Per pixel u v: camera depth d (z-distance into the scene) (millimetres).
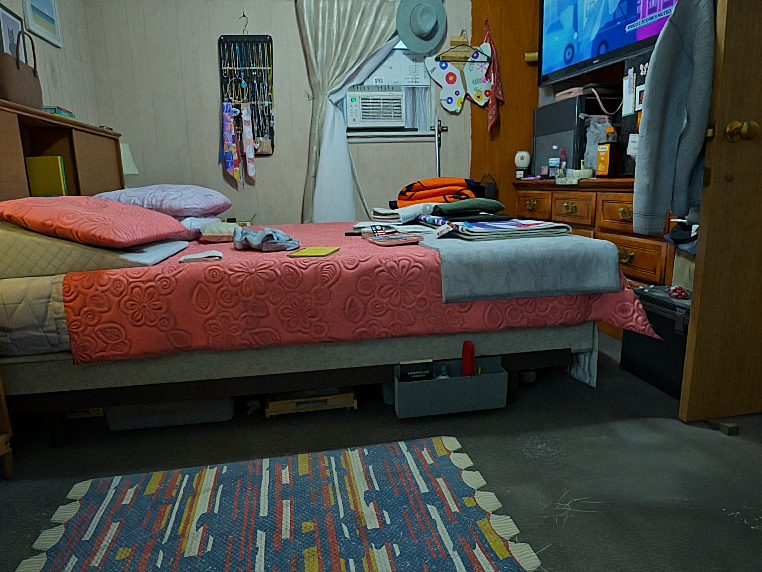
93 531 1148
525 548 1059
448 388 1608
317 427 1639
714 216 1425
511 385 1765
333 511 1204
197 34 3041
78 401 1489
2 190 1649
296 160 3288
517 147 3508
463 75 3305
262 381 1568
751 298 1504
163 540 1115
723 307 1494
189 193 2357
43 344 1435
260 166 3260
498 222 2153
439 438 1536
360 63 3077
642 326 1600
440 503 1222
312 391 1804
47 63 2431
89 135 2405
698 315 1485
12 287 1396
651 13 2267
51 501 1271
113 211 1678
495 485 1293
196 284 1462
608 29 2541
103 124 3058
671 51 1380
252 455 1477
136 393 1512
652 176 1433
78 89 2777
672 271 2051
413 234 2003
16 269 1428
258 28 3089
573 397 1798
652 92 1387
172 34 3018
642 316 1606
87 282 1420
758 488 1228
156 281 1442
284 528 1148
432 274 1566
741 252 1465
